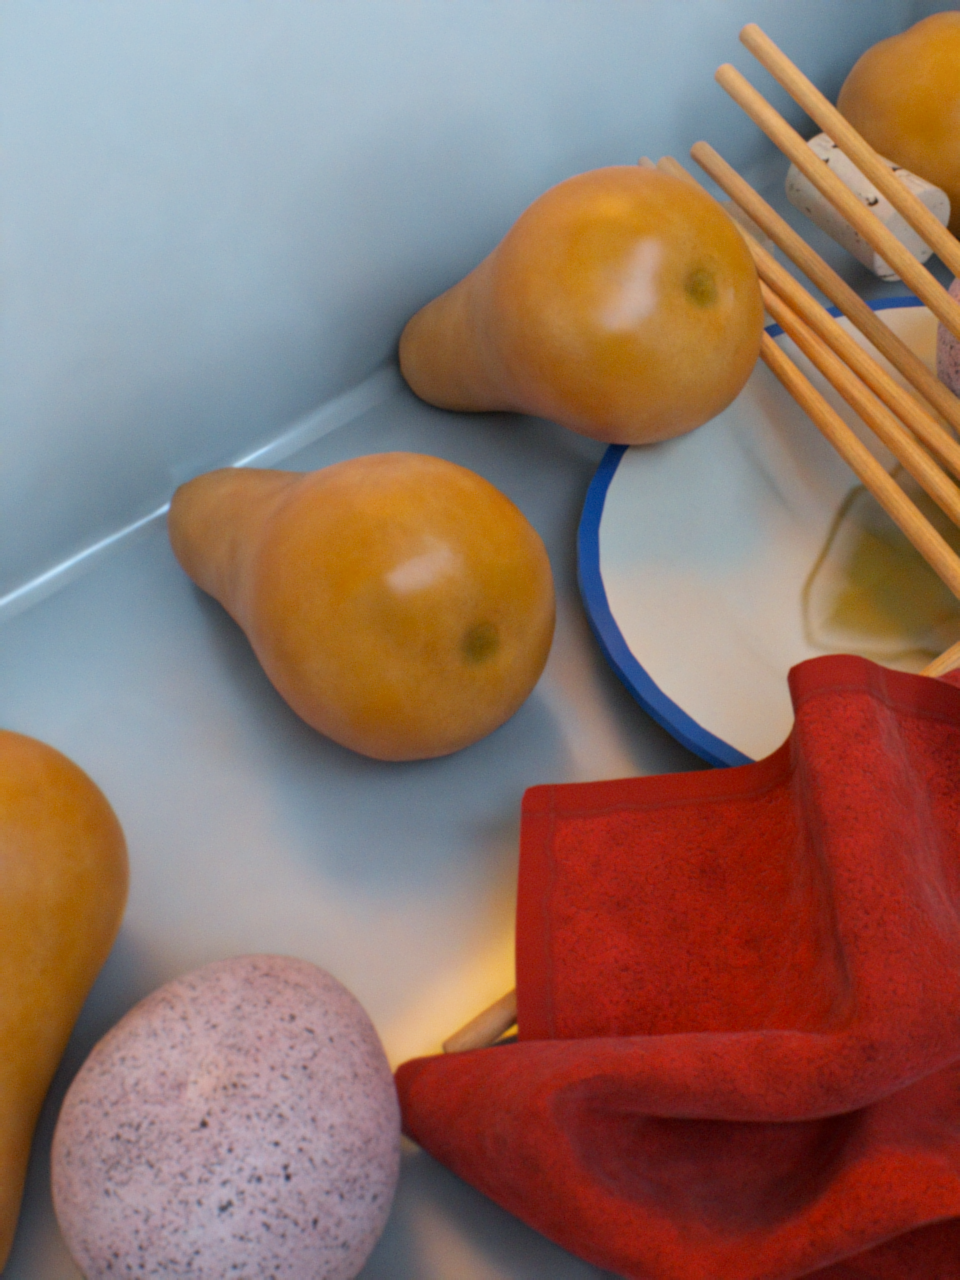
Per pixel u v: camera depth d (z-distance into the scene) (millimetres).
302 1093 277
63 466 438
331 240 471
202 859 380
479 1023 339
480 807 392
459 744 382
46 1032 314
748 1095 291
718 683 398
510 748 405
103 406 439
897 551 444
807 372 485
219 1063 275
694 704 392
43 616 437
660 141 548
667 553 432
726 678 400
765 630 425
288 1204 266
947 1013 299
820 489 463
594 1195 291
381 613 360
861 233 442
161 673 423
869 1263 305
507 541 376
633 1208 295
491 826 387
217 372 462
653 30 524
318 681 362
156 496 464
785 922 336
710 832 356
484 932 366
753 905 343
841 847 309
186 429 462
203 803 392
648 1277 291
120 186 415
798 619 428
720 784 363
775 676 406
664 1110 298
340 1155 276
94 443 442
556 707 414
